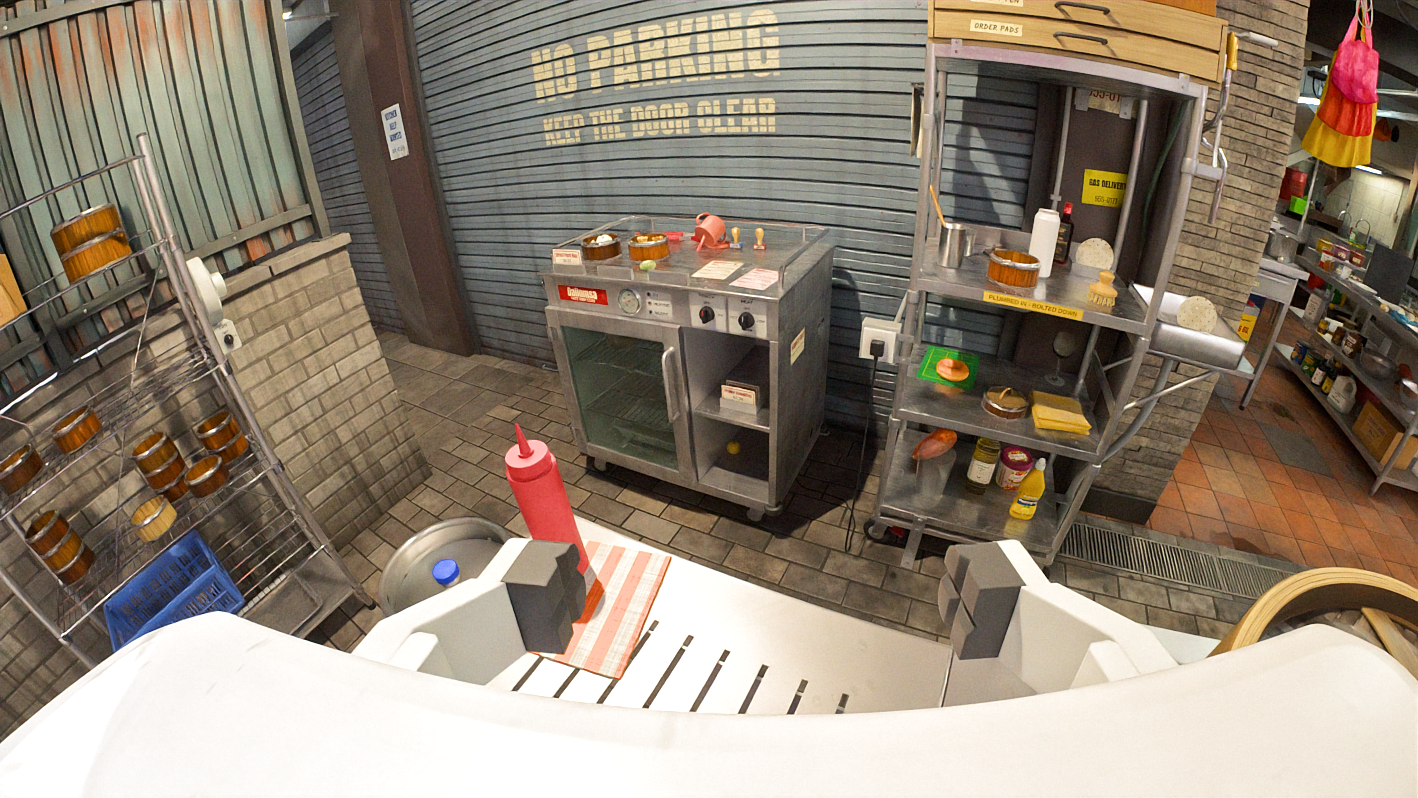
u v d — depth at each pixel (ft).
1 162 1.453
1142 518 5.044
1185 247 3.554
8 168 1.551
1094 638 0.208
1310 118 8.485
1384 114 5.072
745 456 5.938
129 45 2.179
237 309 3.880
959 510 4.842
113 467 2.852
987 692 1.343
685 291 4.363
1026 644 0.250
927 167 3.223
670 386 4.918
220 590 3.535
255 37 3.301
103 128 2.268
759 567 5.264
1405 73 2.387
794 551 5.419
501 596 0.278
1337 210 10.821
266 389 4.353
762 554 5.414
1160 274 2.751
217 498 3.940
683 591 1.791
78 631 2.420
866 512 5.843
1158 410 4.419
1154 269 3.654
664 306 4.552
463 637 0.257
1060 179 3.878
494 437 7.518
